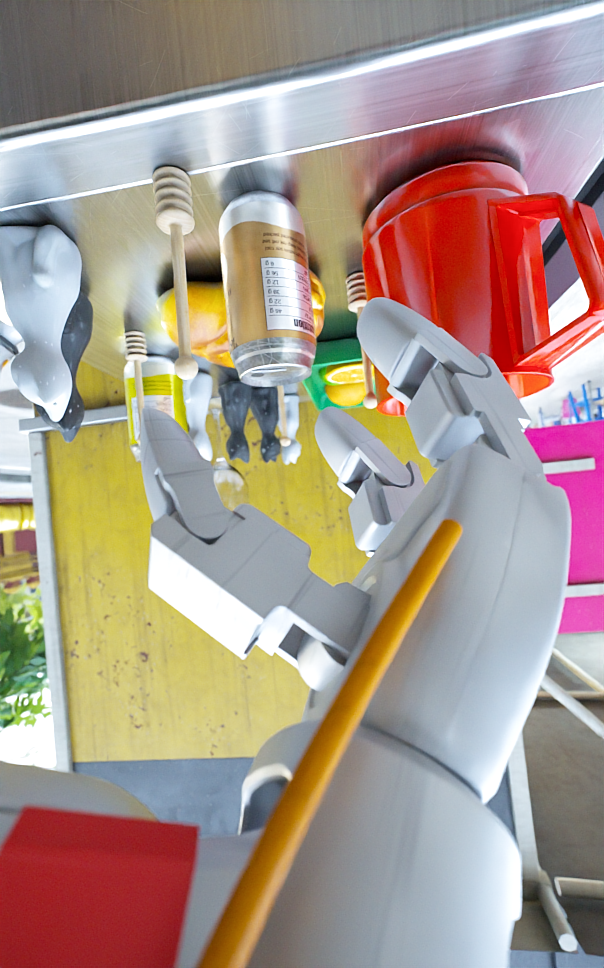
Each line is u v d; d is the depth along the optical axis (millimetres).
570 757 1271
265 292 245
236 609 104
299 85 194
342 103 204
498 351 236
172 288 345
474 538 97
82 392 978
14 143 210
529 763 1262
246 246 247
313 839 65
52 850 54
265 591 104
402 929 59
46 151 214
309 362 263
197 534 108
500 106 216
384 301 169
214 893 61
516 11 179
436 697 84
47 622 969
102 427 973
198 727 936
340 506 905
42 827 57
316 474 912
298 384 674
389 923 59
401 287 255
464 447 117
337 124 215
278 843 54
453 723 82
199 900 60
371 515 177
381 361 168
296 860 63
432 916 60
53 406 277
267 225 246
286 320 246
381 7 185
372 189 262
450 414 133
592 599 844
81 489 977
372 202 274
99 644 966
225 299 263
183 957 57
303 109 205
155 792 946
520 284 240
